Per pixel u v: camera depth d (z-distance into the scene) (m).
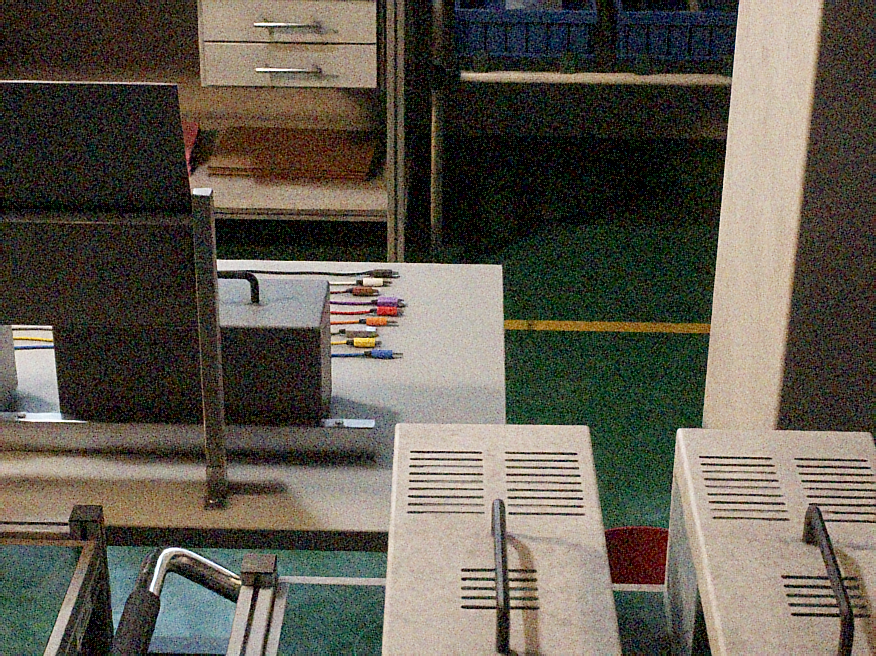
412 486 1.426
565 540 1.356
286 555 3.207
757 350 1.977
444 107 4.747
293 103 4.784
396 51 3.950
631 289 4.267
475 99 4.764
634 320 4.110
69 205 1.780
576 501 1.407
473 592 1.292
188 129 4.555
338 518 1.864
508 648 1.226
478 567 1.321
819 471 1.453
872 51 1.682
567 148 4.814
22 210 1.776
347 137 4.554
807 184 1.743
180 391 1.970
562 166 4.838
